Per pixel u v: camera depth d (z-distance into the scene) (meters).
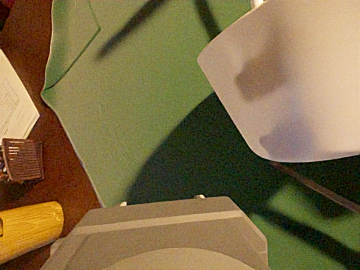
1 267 0.569
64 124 0.532
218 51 0.159
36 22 0.637
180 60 0.386
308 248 0.265
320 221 0.262
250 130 0.186
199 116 0.355
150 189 0.387
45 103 0.582
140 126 0.415
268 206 0.290
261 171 0.299
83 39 0.528
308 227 0.267
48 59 0.566
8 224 0.415
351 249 0.249
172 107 0.383
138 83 0.430
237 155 0.317
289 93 0.142
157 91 0.404
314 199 0.267
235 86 0.167
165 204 0.123
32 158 0.542
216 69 0.174
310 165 0.272
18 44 0.670
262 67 0.142
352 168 0.254
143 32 0.437
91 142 0.478
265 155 0.191
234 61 0.153
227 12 0.350
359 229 0.248
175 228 0.100
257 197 0.298
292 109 0.146
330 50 0.122
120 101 0.449
